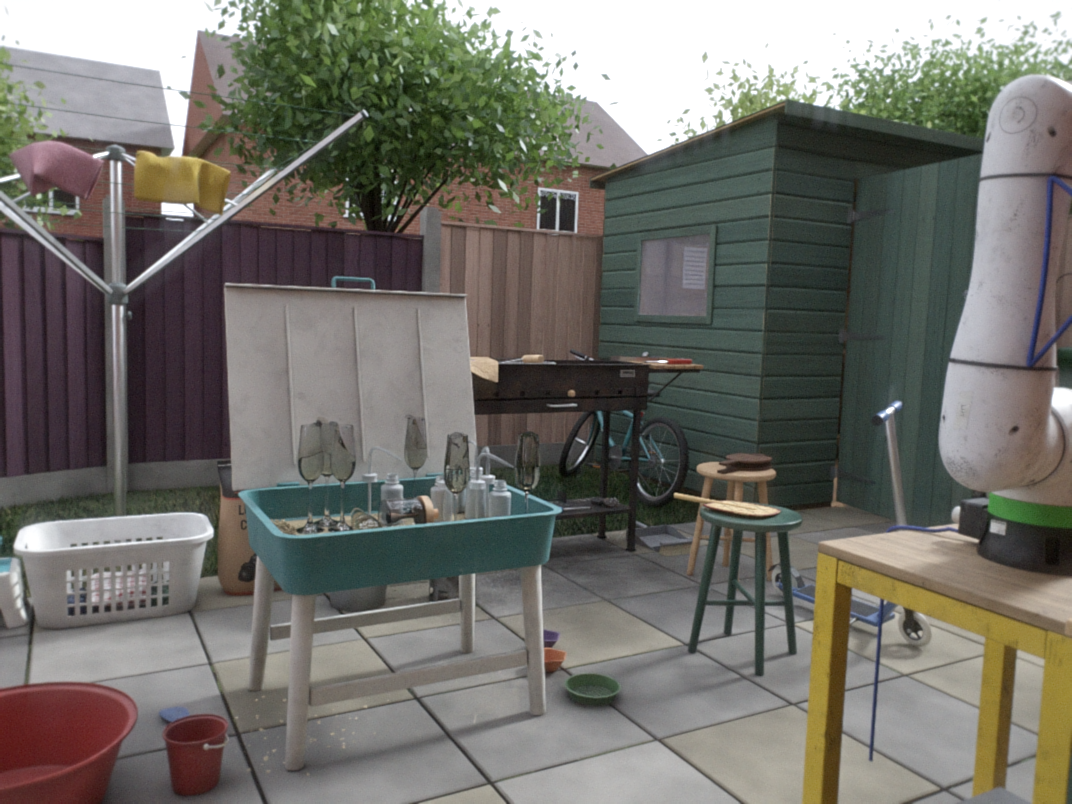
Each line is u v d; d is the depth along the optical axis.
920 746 2.122
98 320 4.511
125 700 1.874
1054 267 1.054
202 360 4.816
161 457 4.761
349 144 6.606
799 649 2.723
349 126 3.057
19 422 4.246
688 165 5.028
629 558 3.691
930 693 2.431
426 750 2.020
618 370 3.661
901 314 4.377
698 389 4.976
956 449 1.097
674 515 4.502
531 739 2.088
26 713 1.900
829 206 4.627
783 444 4.639
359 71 6.222
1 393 4.173
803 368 4.653
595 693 2.369
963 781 1.976
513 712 2.226
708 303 4.861
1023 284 1.049
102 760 1.678
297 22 6.631
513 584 3.279
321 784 1.861
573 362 3.861
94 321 4.493
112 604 2.740
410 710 2.219
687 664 2.574
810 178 4.540
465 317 2.703
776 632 2.865
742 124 4.589
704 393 4.924
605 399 3.640
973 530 1.308
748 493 4.617
